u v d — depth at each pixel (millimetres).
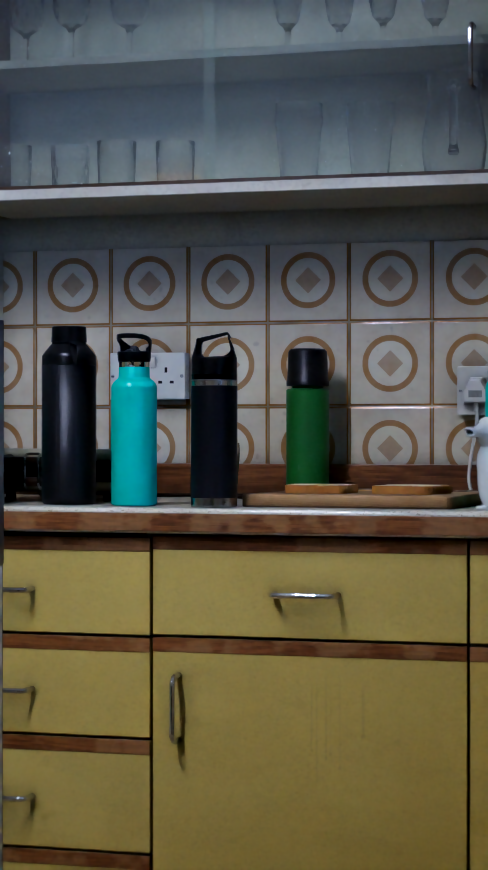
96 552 3259
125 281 3855
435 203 3653
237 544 3190
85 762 3265
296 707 3165
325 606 3151
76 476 3339
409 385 3698
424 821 3107
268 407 3774
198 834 3210
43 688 3285
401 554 3117
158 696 3229
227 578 3197
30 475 3532
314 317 3749
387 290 3710
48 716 3283
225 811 3198
